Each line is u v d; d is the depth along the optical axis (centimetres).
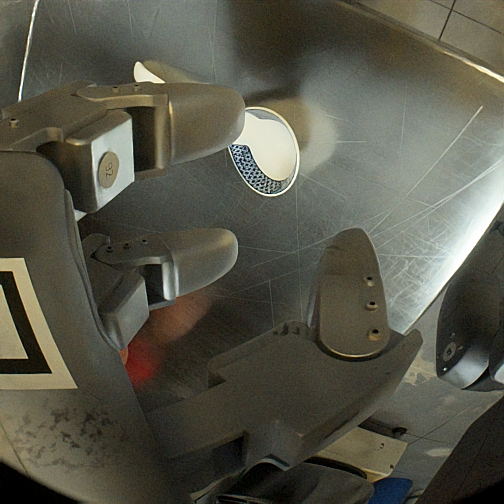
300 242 26.2
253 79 27.6
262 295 27.7
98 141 9.4
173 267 13.2
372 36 24.0
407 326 22.5
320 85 25.5
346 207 24.7
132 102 11.7
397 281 23.1
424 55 22.6
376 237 23.8
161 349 33.4
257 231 27.7
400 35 23.2
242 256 28.3
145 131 12.6
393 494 76.9
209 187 29.4
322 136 25.4
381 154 23.8
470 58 21.7
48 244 5.0
